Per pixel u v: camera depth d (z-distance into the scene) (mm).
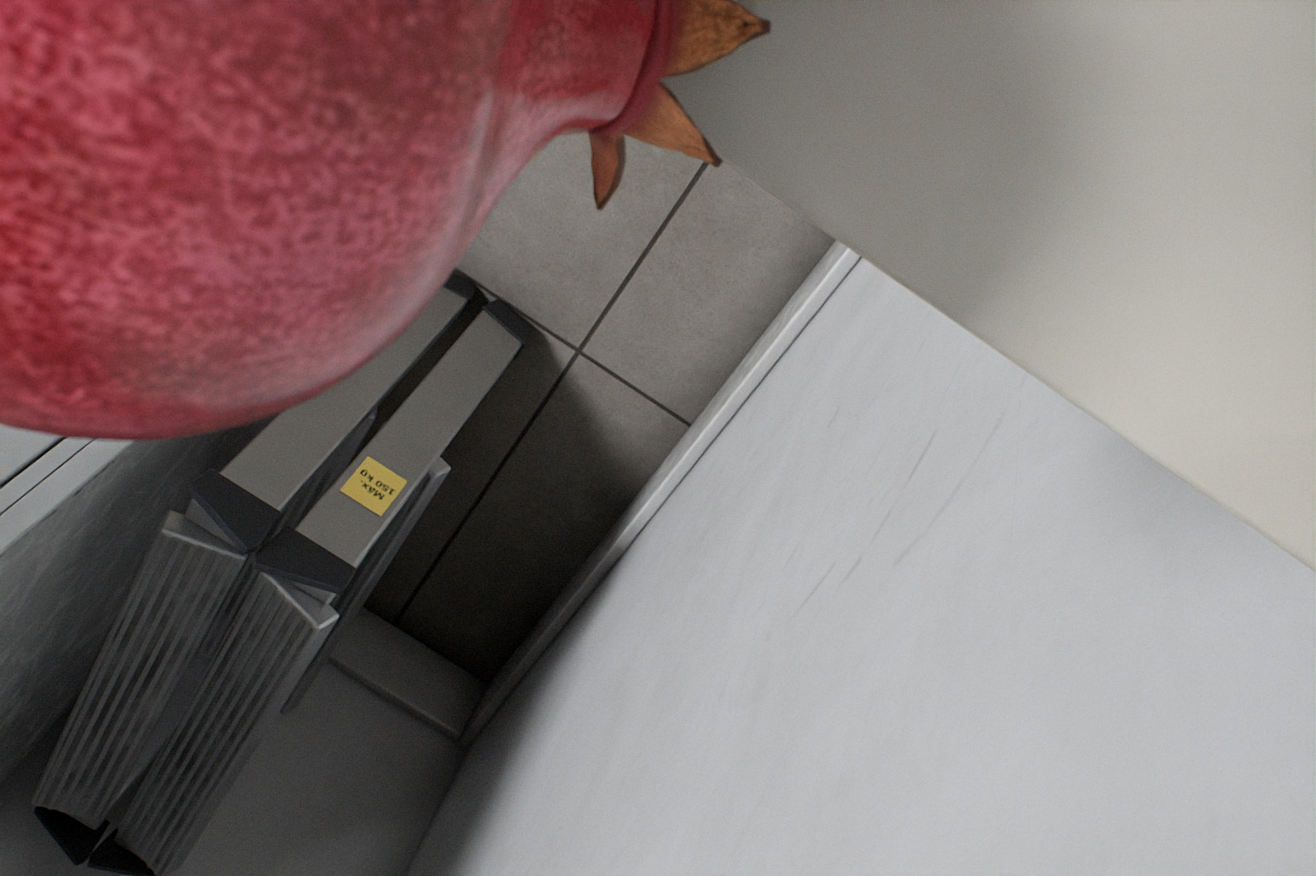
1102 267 149
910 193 150
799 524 674
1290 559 272
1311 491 158
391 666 1415
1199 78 136
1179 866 245
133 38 71
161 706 945
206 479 832
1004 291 153
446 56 82
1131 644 309
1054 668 336
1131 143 141
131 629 888
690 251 1139
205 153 76
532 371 1242
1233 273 146
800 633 556
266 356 92
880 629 470
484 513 1347
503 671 1415
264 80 75
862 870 365
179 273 81
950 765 356
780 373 1027
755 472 870
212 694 917
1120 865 262
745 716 555
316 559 844
